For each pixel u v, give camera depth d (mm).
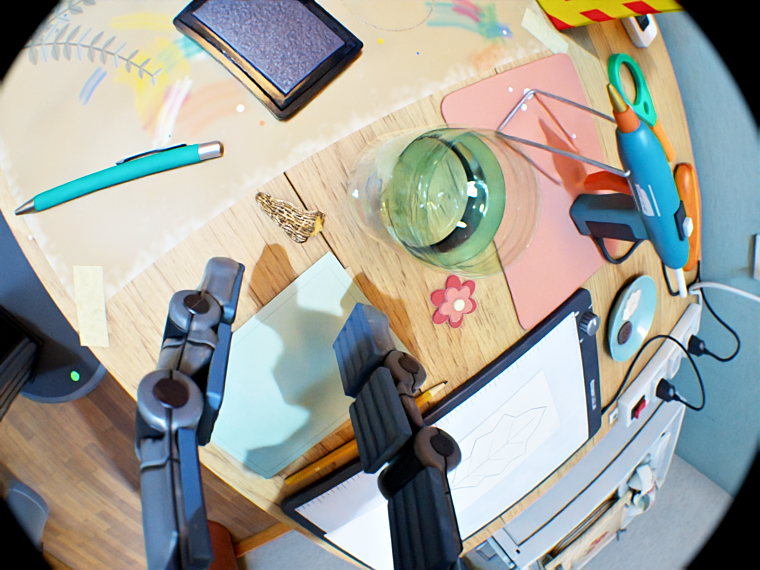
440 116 227
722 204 351
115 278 189
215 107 181
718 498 517
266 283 223
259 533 1232
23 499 770
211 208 199
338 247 232
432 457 91
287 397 247
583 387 358
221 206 200
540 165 260
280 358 237
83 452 911
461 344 287
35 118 138
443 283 265
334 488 280
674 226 180
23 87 126
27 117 135
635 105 274
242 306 222
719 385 491
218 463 249
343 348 141
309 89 185
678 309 431
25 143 140
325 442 273
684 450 674
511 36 223
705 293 463
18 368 464
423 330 271
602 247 298
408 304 260
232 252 211
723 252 387
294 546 1135
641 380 413
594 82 260
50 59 128
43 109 139
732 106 248
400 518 87
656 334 417
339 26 177
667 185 163
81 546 991
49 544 926
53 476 882
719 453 527
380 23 194
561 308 308
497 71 229
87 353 622
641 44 254
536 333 302
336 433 274
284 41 166
